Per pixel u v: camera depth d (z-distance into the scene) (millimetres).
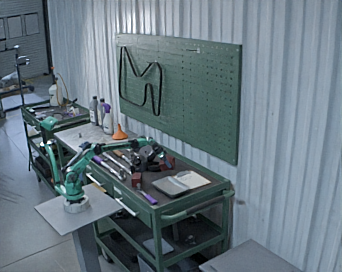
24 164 4546
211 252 2651
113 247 2754
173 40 2062
